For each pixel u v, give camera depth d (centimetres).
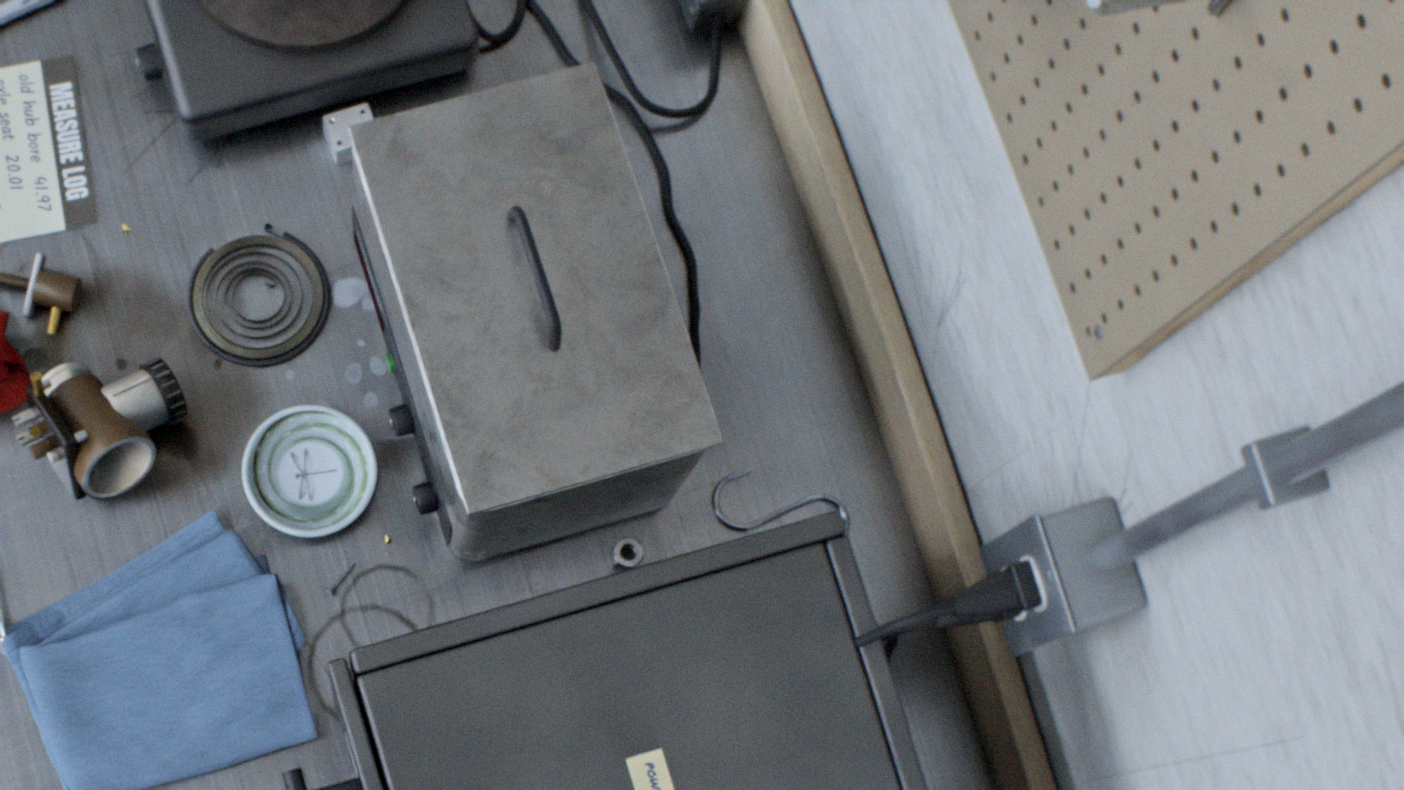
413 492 143.0
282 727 144.7
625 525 147.9
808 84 143.9
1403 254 77.5
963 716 145.9
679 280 150.3
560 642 121.7
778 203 151.0
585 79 131.2
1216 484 95.3
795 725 120.9
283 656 145.1
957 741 145.6
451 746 121.0
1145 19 88.7
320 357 149.7
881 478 148.2
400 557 147.8
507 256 129.7
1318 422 88.8
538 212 130.0
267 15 145.2
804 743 120.7
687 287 150.2
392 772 120.8
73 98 152.5
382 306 141.5
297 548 147.9
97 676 145.1
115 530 148.2
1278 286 88.8
